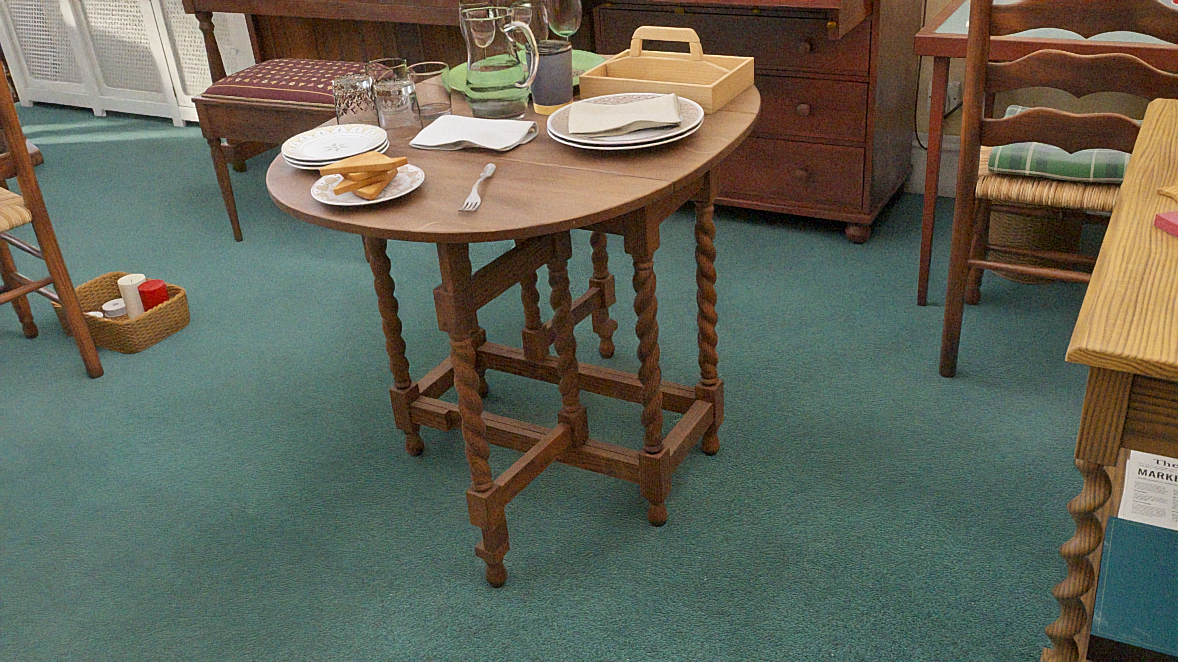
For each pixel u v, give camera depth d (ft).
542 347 7.636
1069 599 4.290
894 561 6.250
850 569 6.218
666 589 6.184
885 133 9.797
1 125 7.811
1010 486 6.773
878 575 6.158
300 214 5.387
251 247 11.054
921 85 10.575
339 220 5.218
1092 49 7.278
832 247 10.040
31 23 15.763
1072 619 4.360
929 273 8.799
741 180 10.294
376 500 7.127
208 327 9.530
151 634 6.168
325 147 5.967
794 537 6.498
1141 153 5.206
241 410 8.254
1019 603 5.885
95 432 8.129
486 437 7.045
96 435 8.090
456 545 6.663
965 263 7.522
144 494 7.379
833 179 9.827
